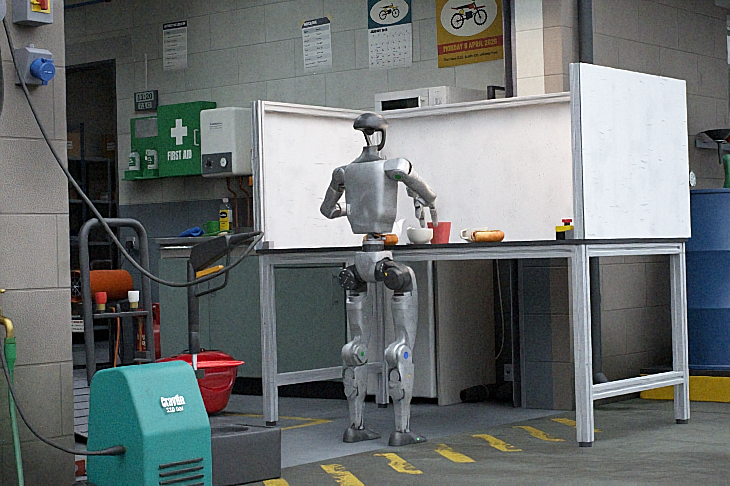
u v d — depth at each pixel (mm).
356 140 7182
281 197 6739
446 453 5487
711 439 5688
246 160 8583
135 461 3810
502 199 6829
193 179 9045
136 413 3808
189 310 4061
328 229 7001
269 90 8649
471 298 7450
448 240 6363
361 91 8222
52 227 4432
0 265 4276
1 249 4281
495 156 6848
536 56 6933
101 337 14448
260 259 6572
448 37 7847
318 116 6957
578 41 6921
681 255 6210
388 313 7373
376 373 7214
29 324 4354
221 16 8884
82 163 10624
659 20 7645
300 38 8497
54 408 4420
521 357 7001
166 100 9184
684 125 6222
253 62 8726
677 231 6141
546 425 6290
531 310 6964
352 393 5918
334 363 7608
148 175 9155
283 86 8581
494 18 7665
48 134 4430
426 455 5450
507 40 7070
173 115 8954
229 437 4825
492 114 6855
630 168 5840
